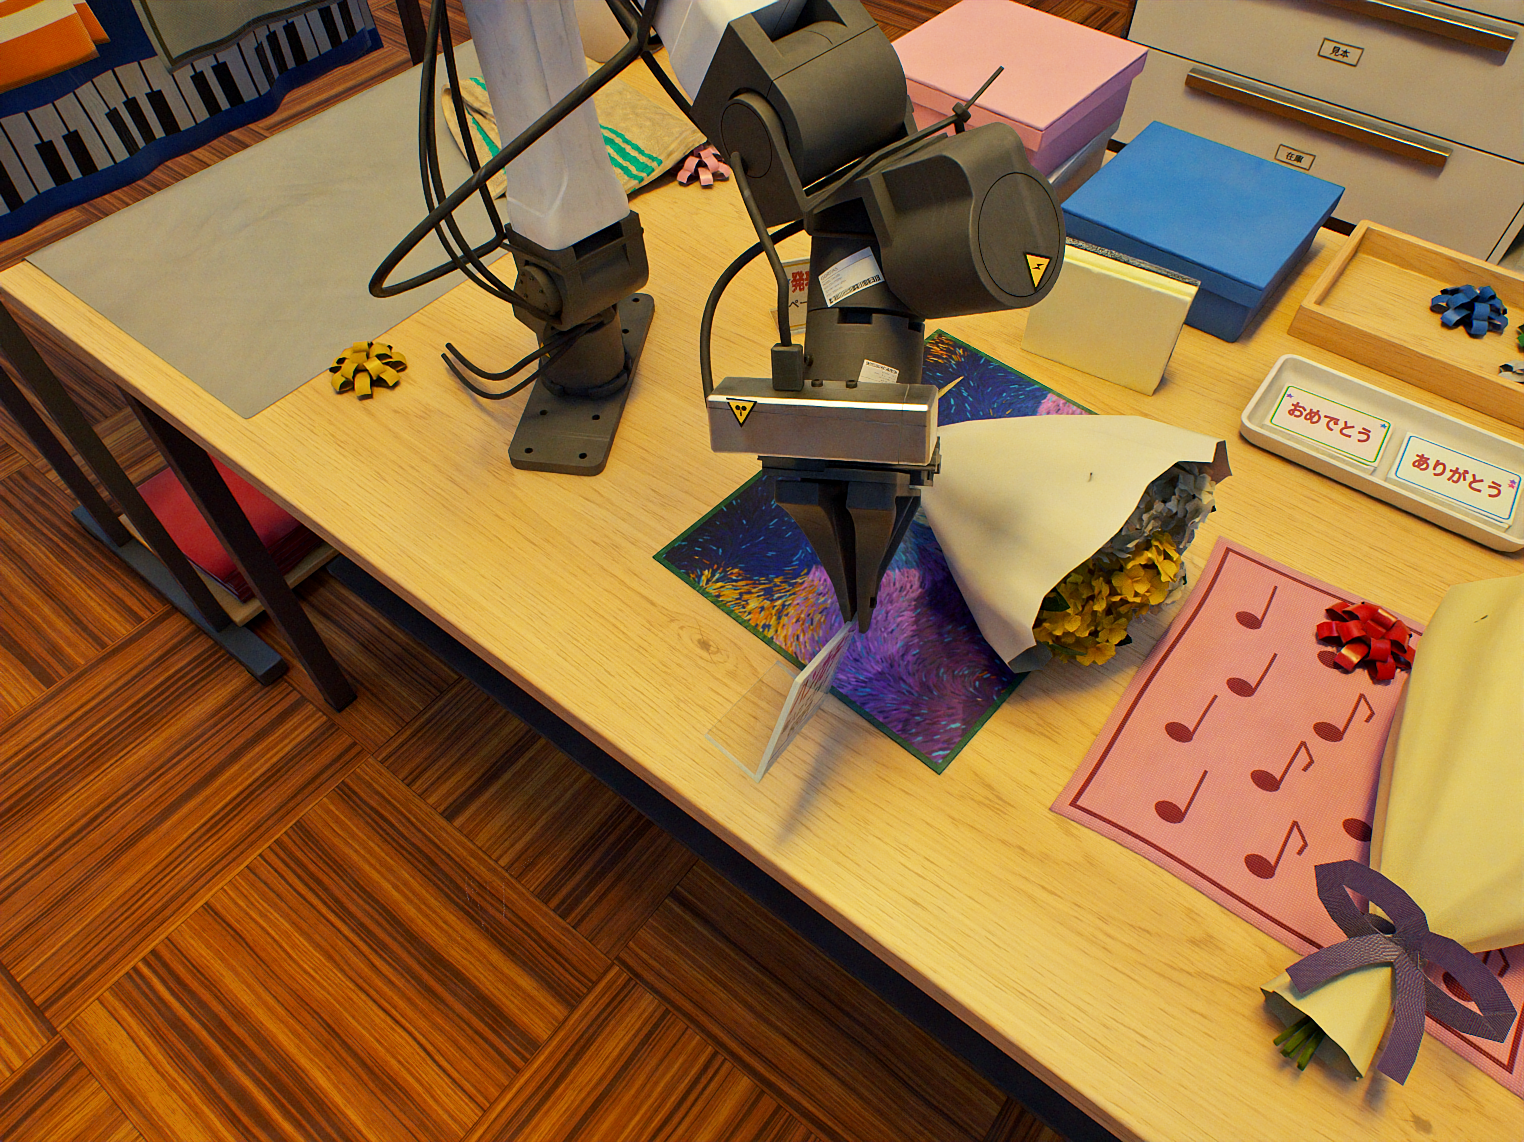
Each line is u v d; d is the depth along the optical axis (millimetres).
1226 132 2083
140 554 1565
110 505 1675
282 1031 1177
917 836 566
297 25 1386
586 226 649
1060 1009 510
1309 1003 470
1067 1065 494
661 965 1224
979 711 613
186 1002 1197
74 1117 1122
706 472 736
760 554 687
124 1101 1132
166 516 1518
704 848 1084
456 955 1230
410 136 1016
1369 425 753
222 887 1282
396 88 1069
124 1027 1180
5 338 1057
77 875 1291
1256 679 628
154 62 1266
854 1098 1135
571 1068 1154
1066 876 552
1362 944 473
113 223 918
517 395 786
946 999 523
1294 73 1938
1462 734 493
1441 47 1771
